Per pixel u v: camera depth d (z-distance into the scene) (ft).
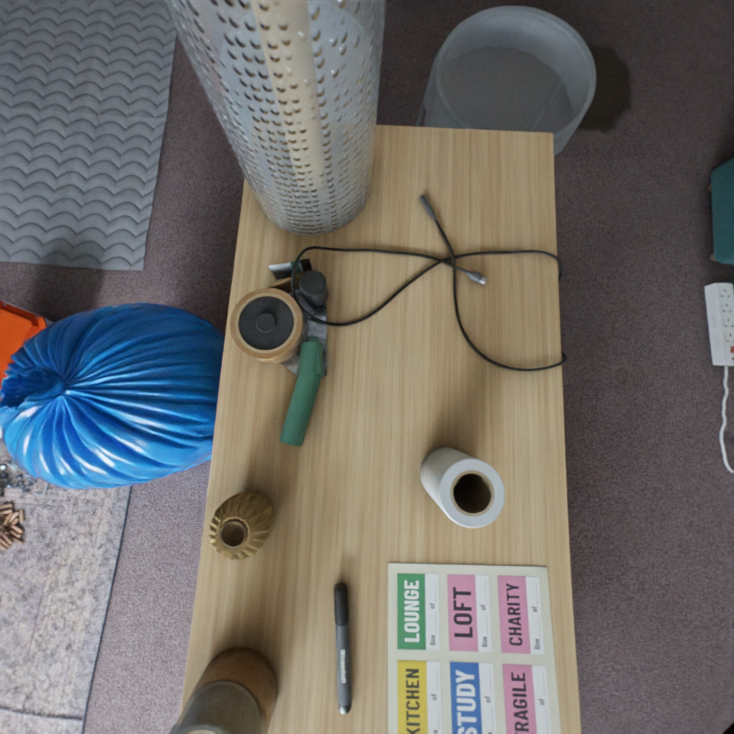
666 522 3.621
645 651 3.431
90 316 2.022
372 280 1.563
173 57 4.529
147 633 3.443
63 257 4.072
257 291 1.374
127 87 4.444
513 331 1.526
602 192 4.231
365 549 1.380
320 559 1.374
